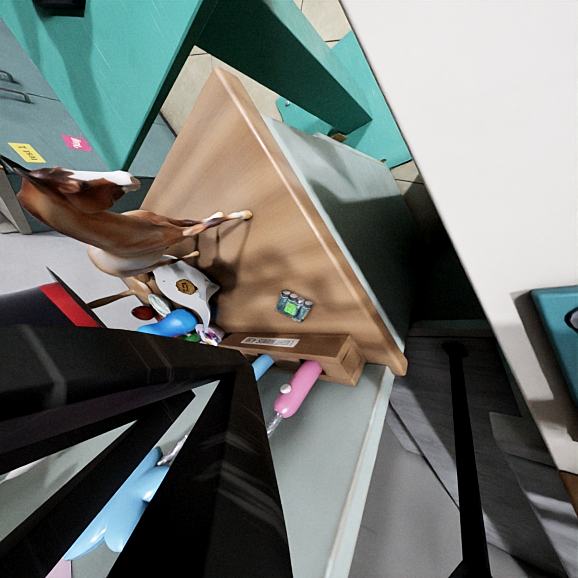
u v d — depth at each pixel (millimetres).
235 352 70
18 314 364
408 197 789
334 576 104
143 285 533
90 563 147
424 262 689
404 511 675
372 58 72
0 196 743
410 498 699
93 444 288
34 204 100
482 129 67
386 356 219
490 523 506
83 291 1138
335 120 638
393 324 264
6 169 652
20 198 97
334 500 130
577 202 65
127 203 1137
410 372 386
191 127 198
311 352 223
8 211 846
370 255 286
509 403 313
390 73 71
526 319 88
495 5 55
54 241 1120
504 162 68
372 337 216
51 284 434
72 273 1130
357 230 282
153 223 161
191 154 216
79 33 210
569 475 113
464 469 177
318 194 229
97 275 1202
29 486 253
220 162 201
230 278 304
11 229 1013
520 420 165
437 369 350
